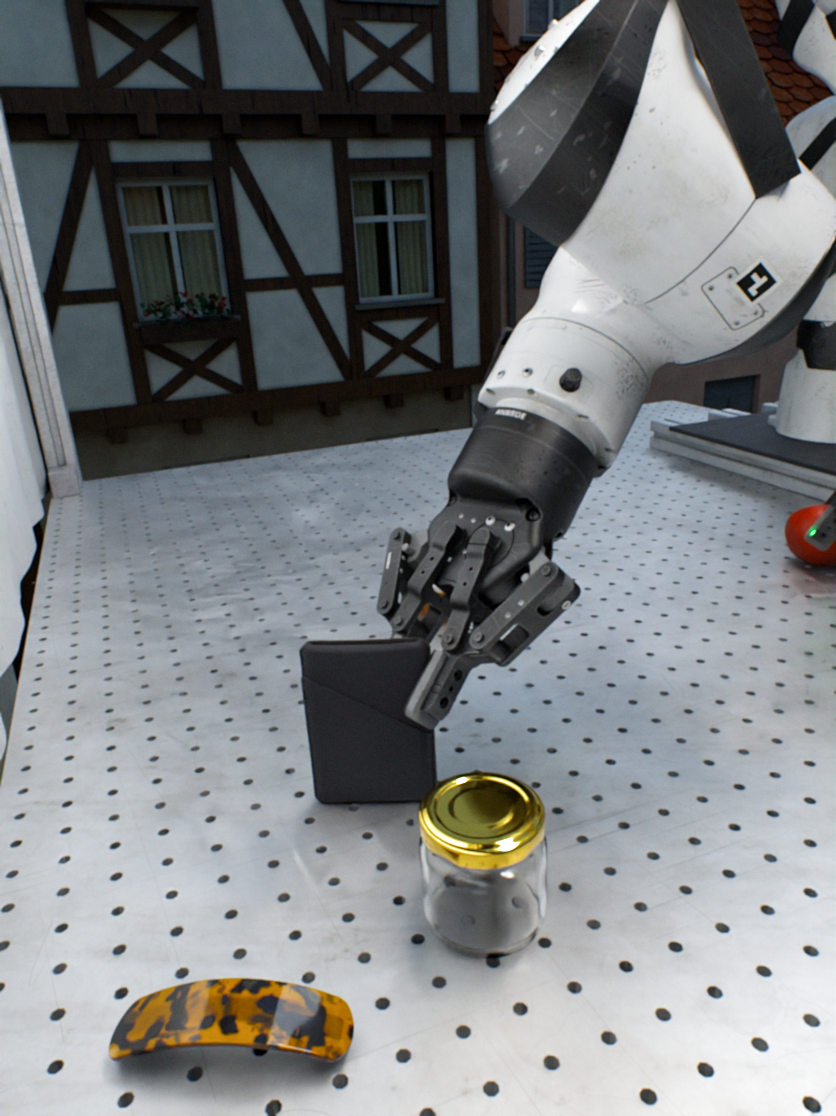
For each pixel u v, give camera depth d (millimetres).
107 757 508
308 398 8597
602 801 442
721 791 444
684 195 348
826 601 663
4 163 991
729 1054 302
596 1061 302
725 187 349
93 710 564
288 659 619
